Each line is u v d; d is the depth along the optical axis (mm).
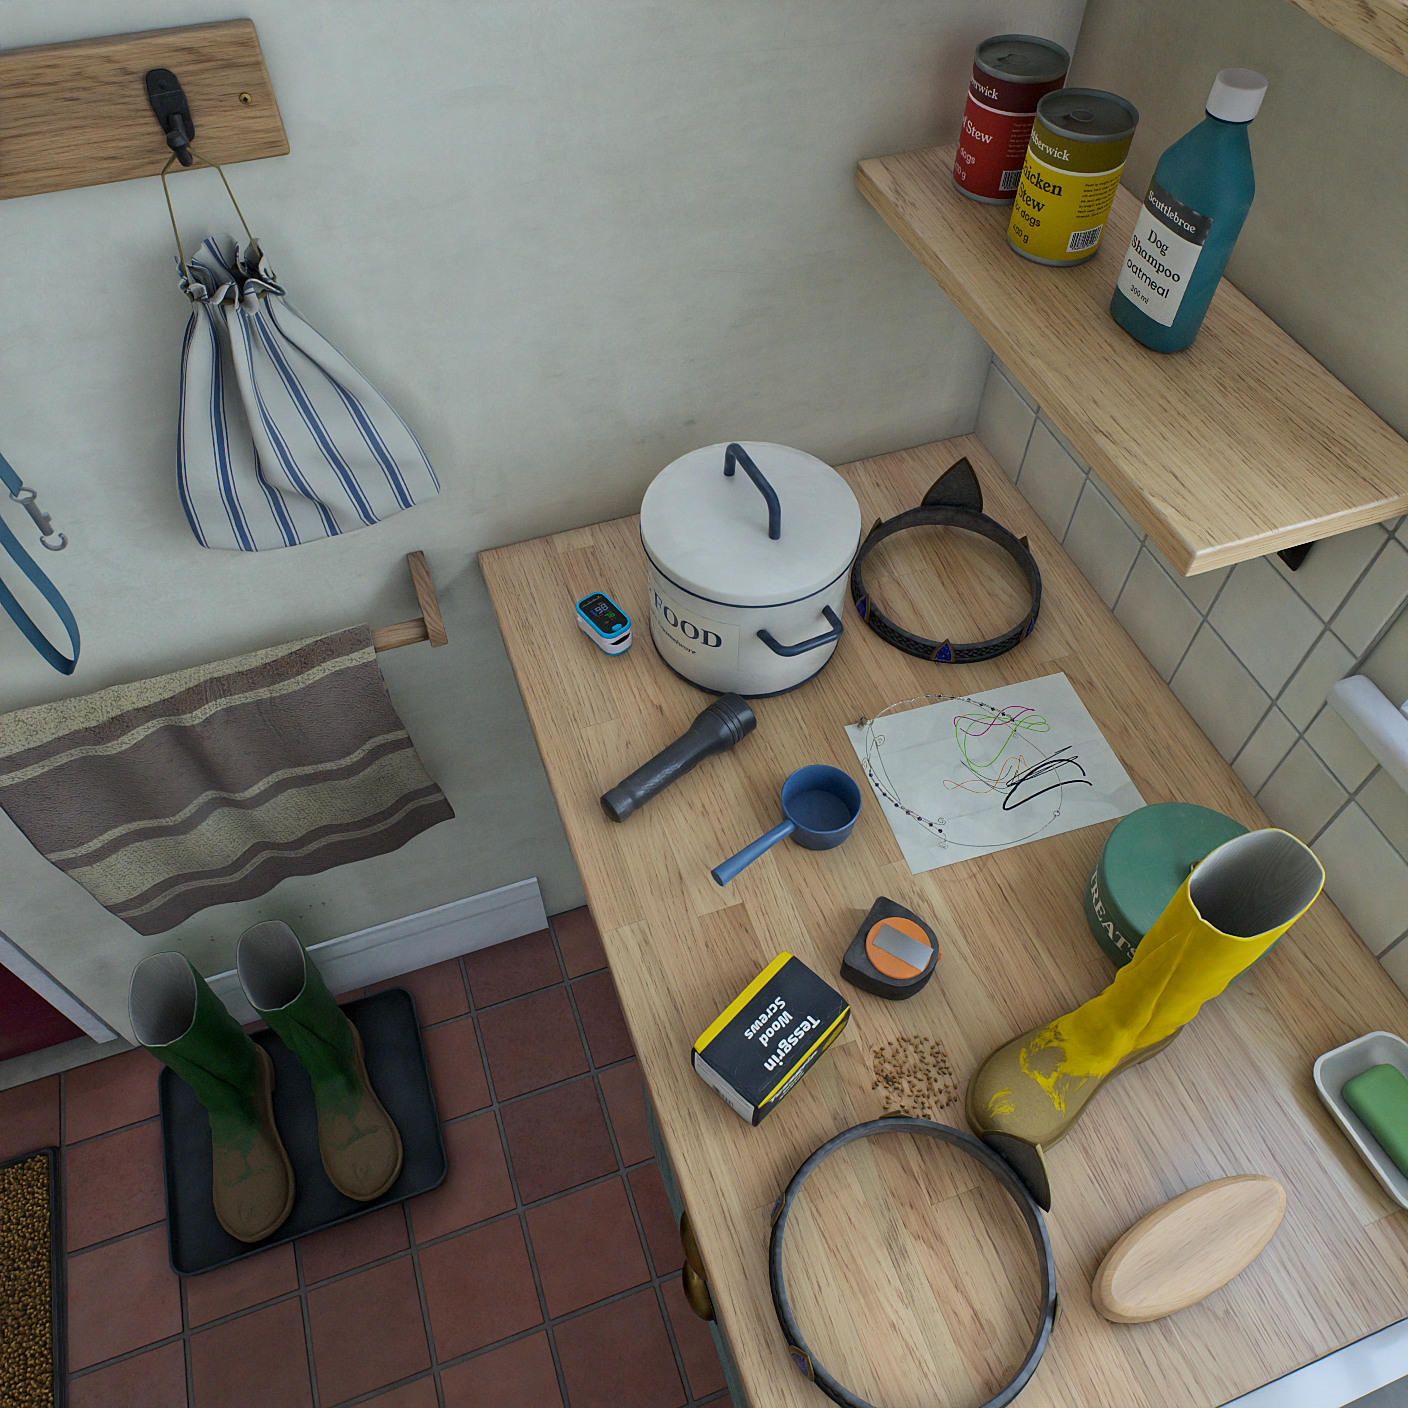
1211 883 768
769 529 989
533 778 1597
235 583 1143
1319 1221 818
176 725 1136
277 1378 1519
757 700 1102
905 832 1012
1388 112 734
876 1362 761
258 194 861
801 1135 851
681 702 1099
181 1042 1443
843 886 979
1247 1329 775
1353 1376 767
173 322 915
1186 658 1074
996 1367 760
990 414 1298
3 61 726
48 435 952
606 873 985
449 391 1056
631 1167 1690
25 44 739
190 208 852
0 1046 1728
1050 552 1229
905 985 889
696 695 1105
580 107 895
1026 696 1107
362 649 1148
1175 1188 831
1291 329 858
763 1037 845
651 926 954
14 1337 1538
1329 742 924
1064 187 860
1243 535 725
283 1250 1614
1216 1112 864
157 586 1112
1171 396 811
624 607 1174
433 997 1846
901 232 969
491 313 1008
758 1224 813
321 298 942
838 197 1040
